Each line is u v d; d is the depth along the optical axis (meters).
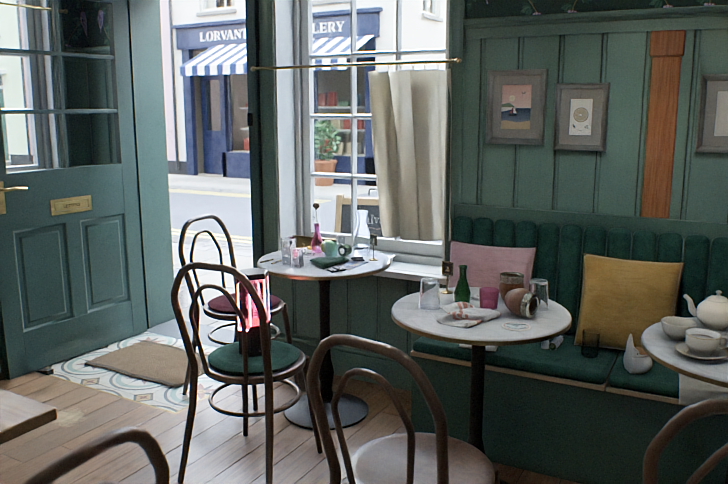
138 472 2.603
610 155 2.746
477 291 2.479
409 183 3.041
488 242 2.970
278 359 2.509
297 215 3.755
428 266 3.388
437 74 2.958
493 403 2.642
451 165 3.079
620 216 2.709
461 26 2.932
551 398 2.522
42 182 3.538
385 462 1.822
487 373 2.633
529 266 2.804
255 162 3.608
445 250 3.165
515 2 2.824
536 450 2.587
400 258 3.486
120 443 1.078
